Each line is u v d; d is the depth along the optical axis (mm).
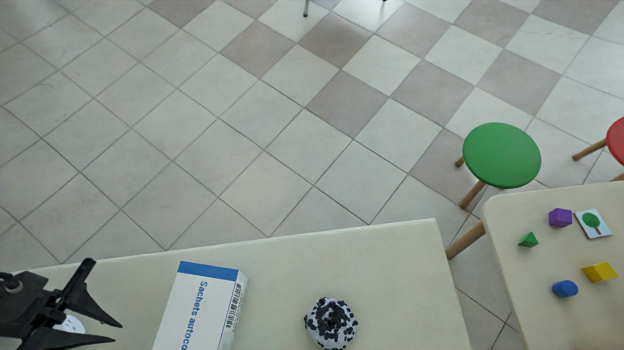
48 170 1662
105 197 1590
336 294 620
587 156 1560
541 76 1752
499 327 1293
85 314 532
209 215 1530
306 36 1941
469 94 1729
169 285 641
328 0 2050
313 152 1636
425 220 671
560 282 846
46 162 1681
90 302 517
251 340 597
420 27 1927
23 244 1517
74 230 1531
